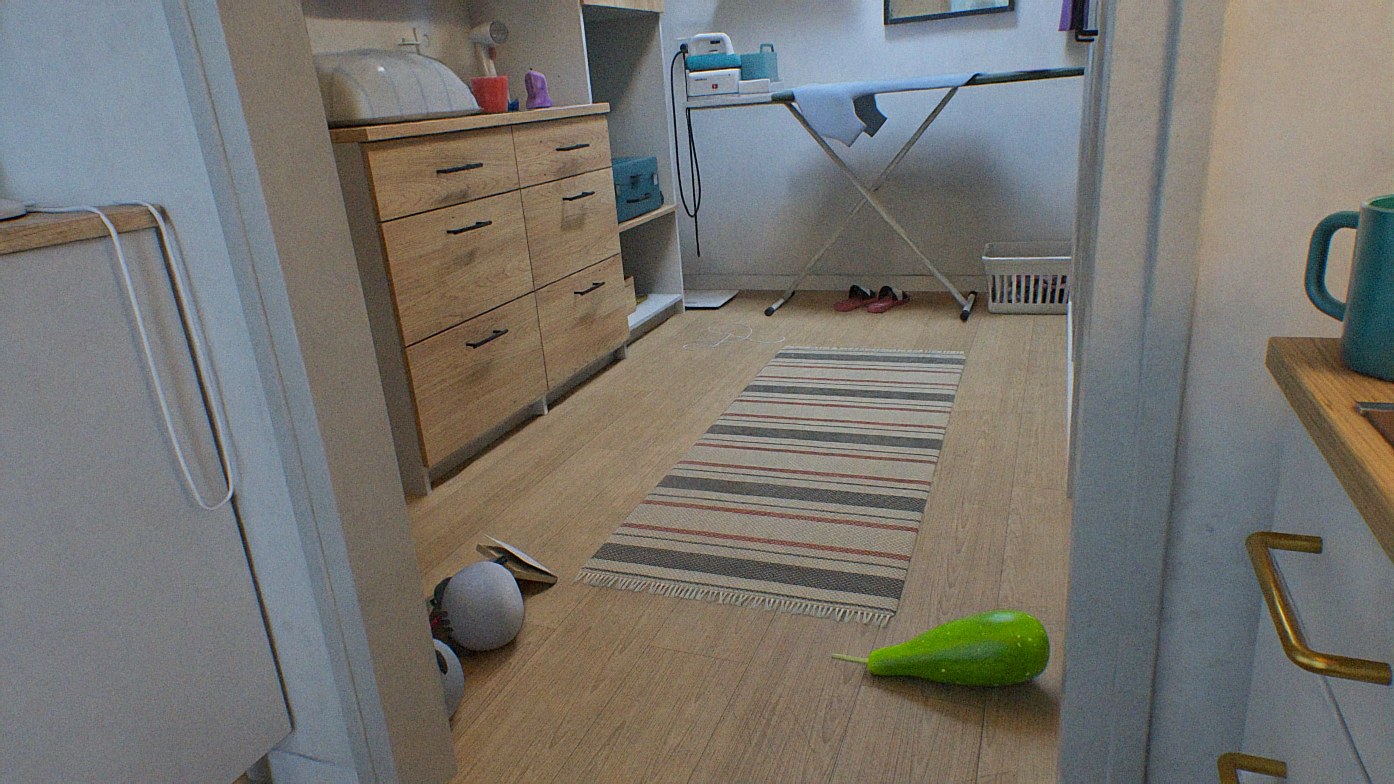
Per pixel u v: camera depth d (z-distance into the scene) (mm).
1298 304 637
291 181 993
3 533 903
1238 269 643
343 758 1257
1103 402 700
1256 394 666
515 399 2603
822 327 3513
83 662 984
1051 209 3643
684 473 2277
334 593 1135
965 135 3673
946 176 3753
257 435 1102
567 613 1715
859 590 1700
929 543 1858
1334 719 477
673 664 1538
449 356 2308
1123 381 690
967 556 1798
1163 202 634
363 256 2106
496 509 2178
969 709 1376
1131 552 725
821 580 1744
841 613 1637
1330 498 498
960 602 1647
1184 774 787
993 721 1347
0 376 893
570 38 2997
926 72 3651
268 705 1219
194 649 1108
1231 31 600
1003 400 2604
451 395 2324
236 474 1142
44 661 947
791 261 4134
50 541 944
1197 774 783
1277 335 648
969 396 2657
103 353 984
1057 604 1619
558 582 1827
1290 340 591
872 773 1266
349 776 1265
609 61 3662
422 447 2242
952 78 3156
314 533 1103
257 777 1354
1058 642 1515
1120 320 676
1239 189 627
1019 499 2013
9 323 897
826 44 3761
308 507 1091
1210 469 695
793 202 4038
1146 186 640
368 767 1219
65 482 955
